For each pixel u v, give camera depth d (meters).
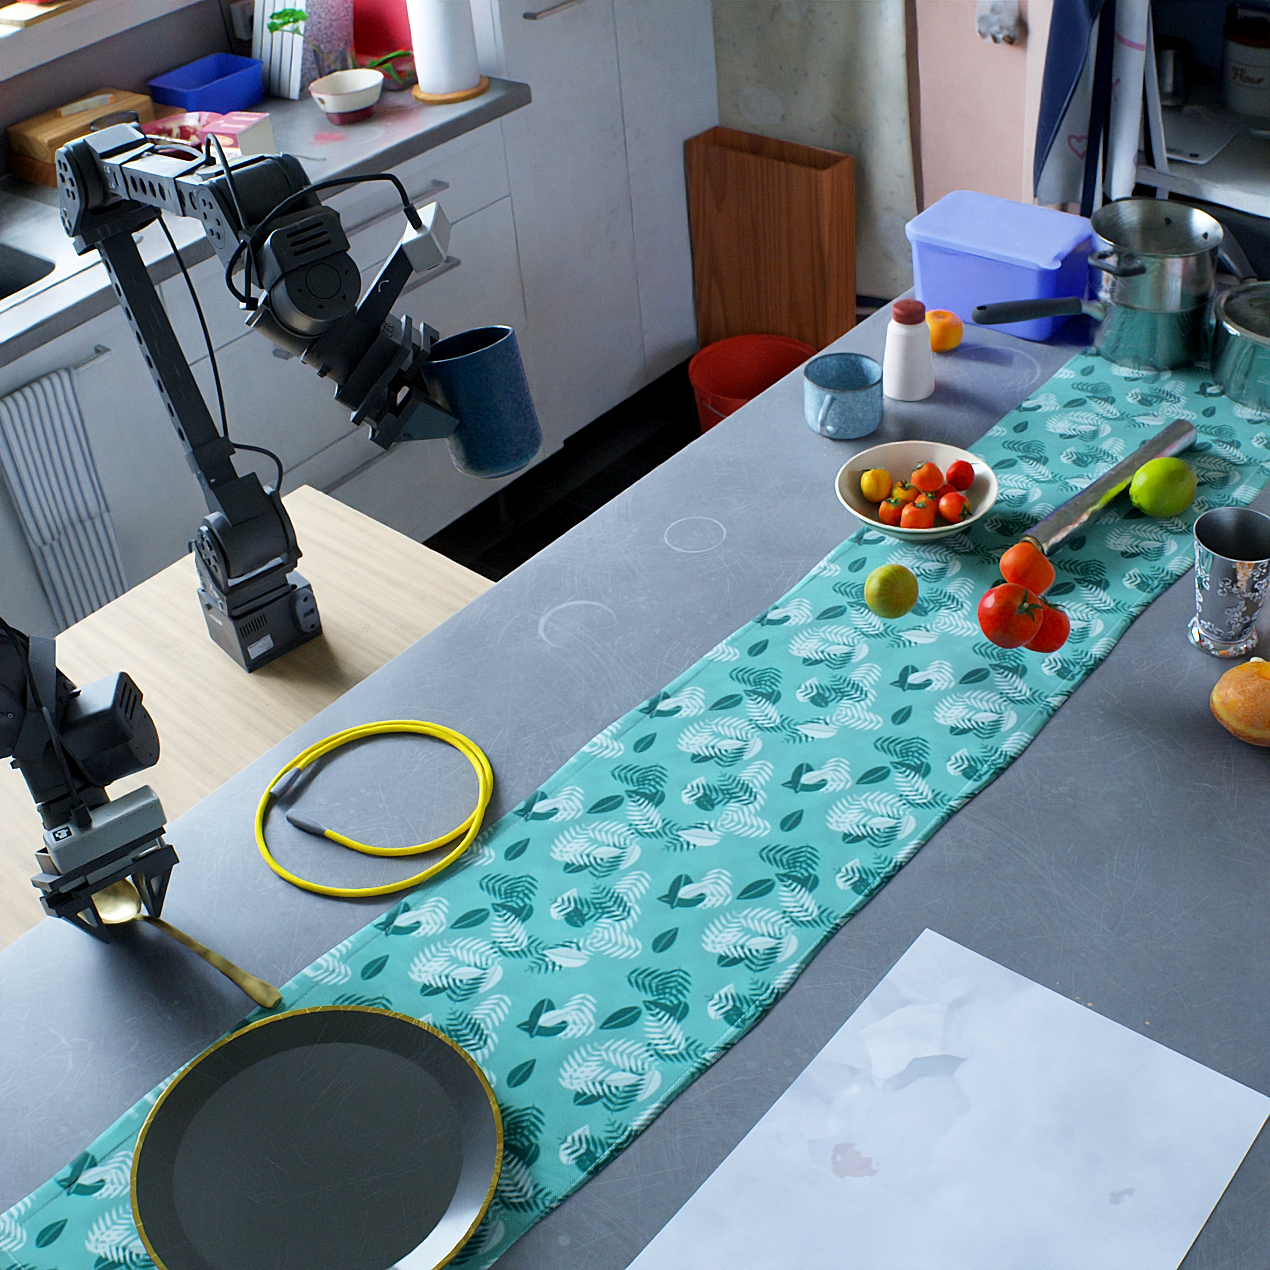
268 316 1.152
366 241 2.593
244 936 1.254
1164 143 2.761
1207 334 1.831
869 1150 1.057
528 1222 1.033
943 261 3.102
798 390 1.847
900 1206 1.020
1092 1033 1.114
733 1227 1.019
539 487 3.393
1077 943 1.181
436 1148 1.079
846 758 1.360
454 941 1.234
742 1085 1.109
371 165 2.505
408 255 1.120
